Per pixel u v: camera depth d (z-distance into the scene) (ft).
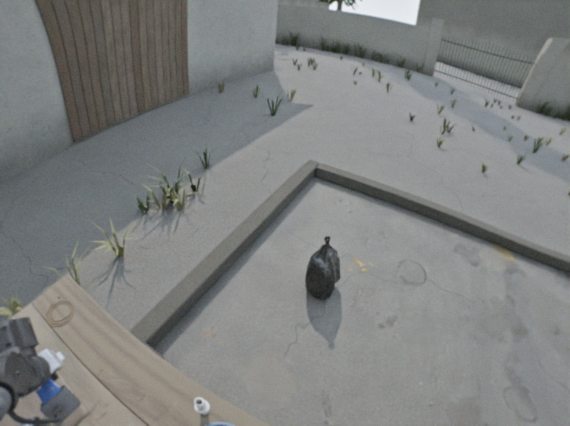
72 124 9.972
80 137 10.564
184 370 4.249
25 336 1.067
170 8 11.715
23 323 1.091
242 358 4.547
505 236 6.908
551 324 4.955
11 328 1.004
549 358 4.350
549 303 5.414
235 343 4.767
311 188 8.759
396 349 4.738
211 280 5.590
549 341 4.633
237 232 6.502
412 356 4.598
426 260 6.601
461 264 6.506
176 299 4.973
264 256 6.477
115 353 1.908
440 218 7.782
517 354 4.423
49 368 1.156
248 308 5.376
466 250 6.921
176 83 14.400
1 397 0.761
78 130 10.347
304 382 4.253
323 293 5.411
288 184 8.177
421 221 7.827
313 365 4.509
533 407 3.691
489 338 4.756
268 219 7.119
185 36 13.432
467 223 7.379
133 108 12.598
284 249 6.688
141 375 1.807
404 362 4.511
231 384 4.149
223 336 4.856
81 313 2.132
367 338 4.945
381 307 5.510
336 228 7.380
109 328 2.075
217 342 4.749
